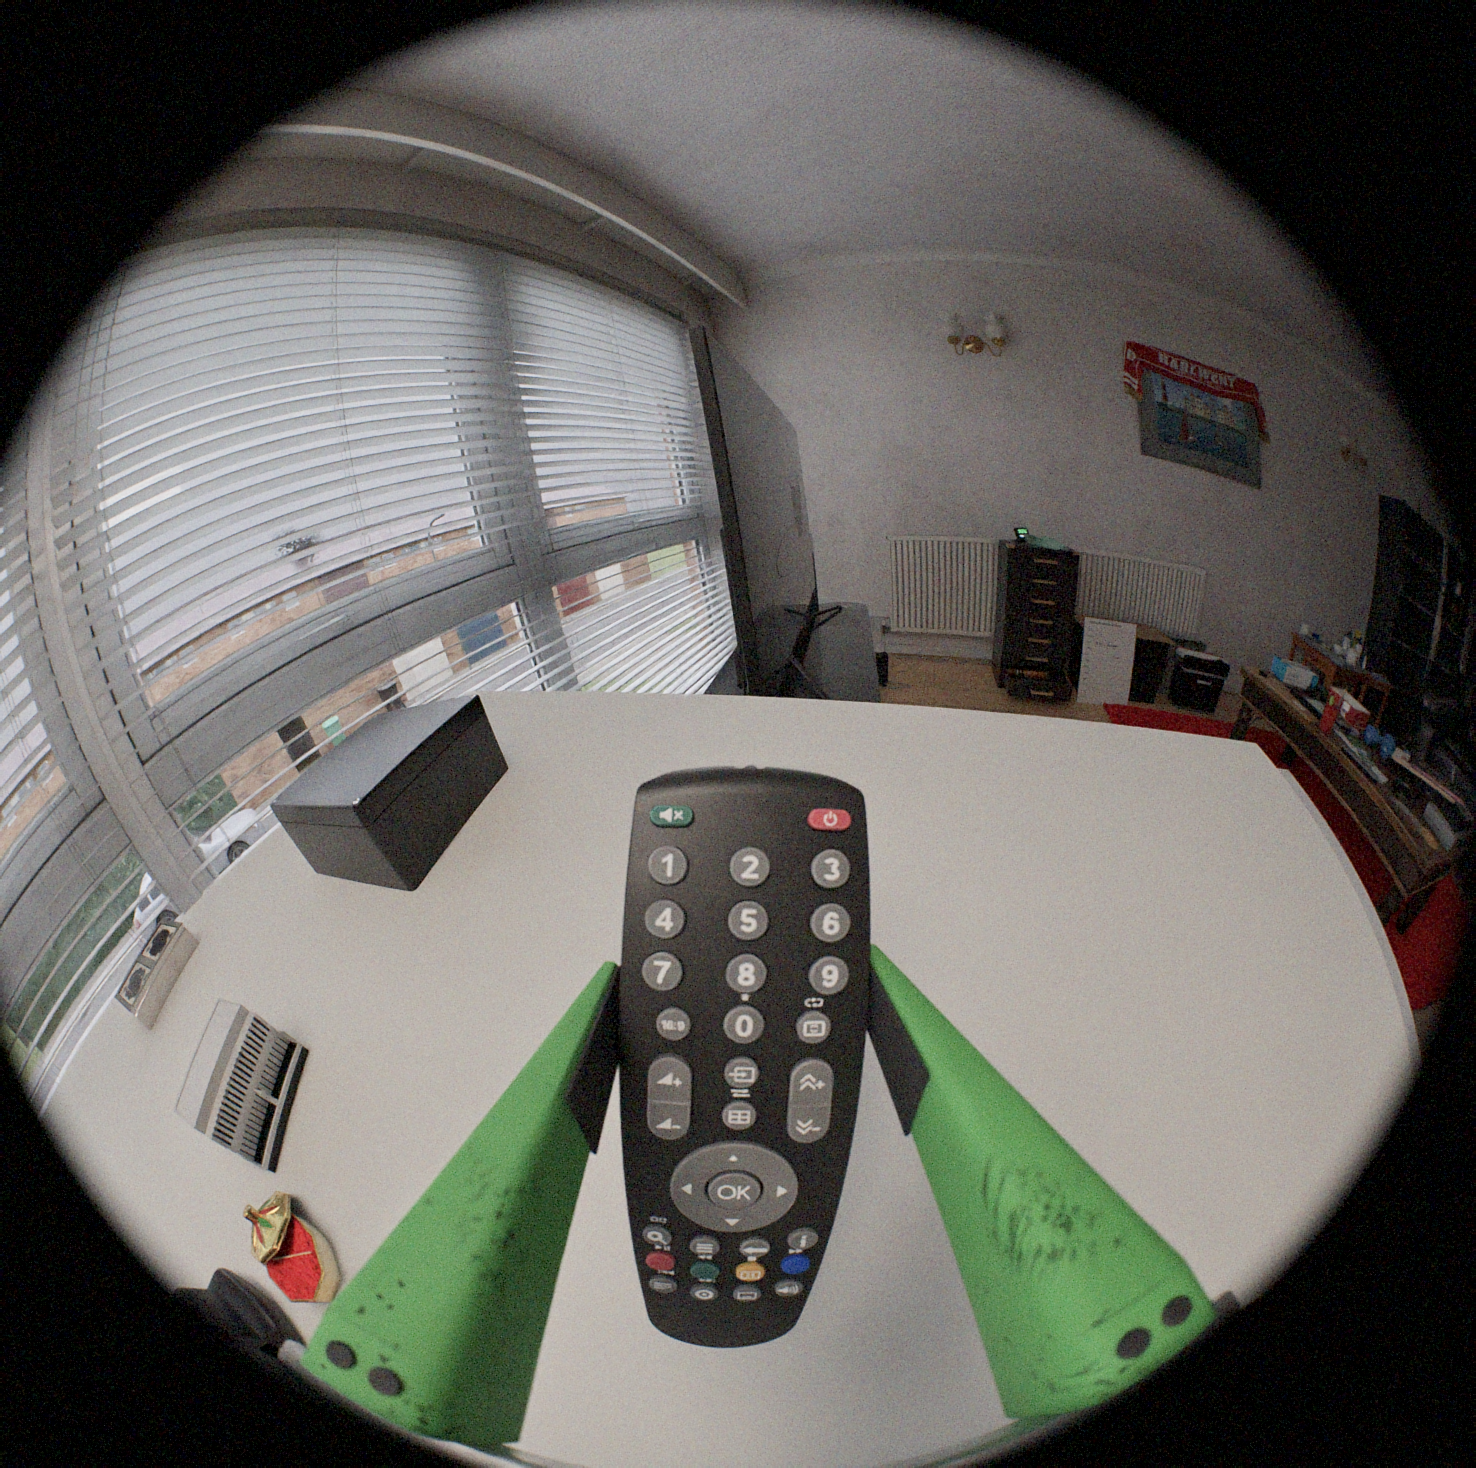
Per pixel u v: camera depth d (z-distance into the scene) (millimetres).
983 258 944
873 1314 60
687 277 1376
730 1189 70
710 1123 79
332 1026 193
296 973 230
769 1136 78
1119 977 157
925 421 1668
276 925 278
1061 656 1674
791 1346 53
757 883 98
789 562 1085
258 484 414
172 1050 114
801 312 1537
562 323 956
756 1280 59
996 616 1939
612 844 342
